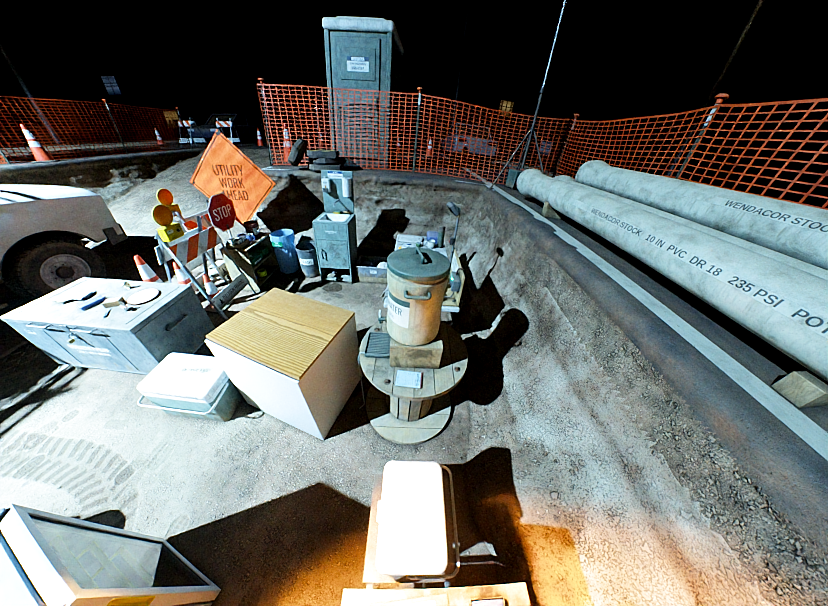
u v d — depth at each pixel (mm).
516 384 1682
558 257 1574
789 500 446
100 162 4480
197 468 1331
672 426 749
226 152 2600
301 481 1375
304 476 1401
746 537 504
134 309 1557
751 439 537
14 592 423
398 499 824
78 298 1535
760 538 478
